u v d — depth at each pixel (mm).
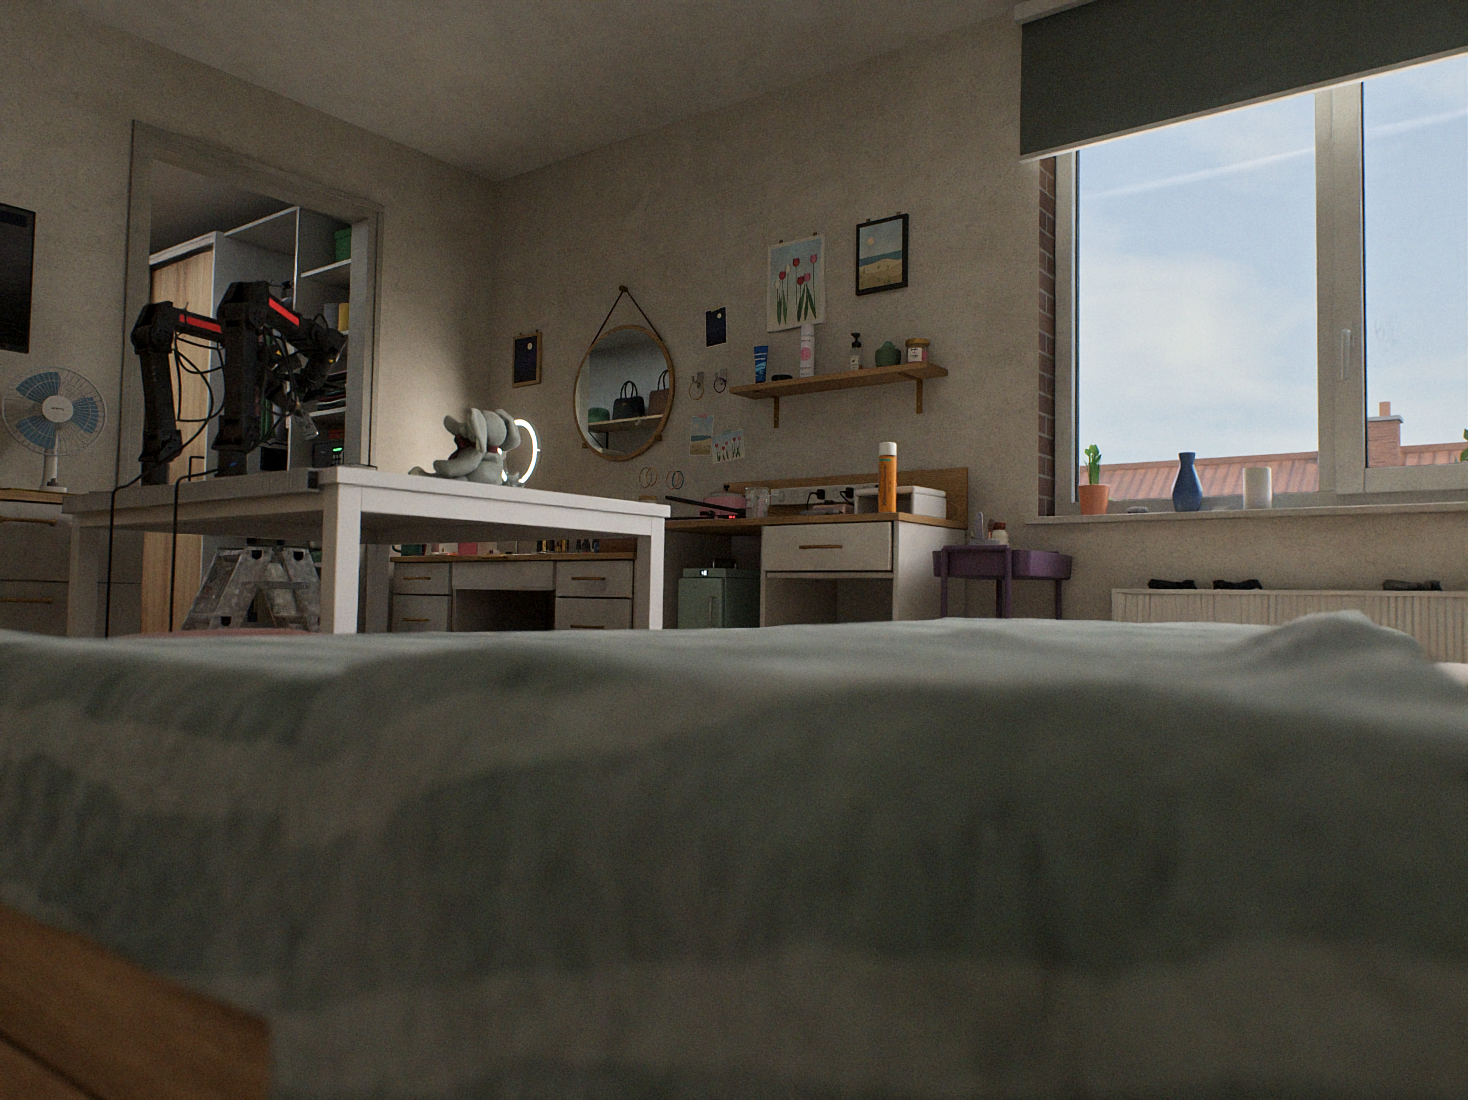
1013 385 3290
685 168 4138
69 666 871
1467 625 2491
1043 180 3300
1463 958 268
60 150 3409
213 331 2748
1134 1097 302
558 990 434
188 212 5266
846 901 365
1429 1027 261
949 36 3480
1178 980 301
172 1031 684
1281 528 2822
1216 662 664
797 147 3823
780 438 3806
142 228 3596
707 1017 385
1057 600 3138
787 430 3790
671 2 3340
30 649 959
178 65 3707
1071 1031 318
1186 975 300
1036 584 3216
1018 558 2824
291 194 4047
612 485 4290
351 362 4309
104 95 3515
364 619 4237
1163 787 331
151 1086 697
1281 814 307
